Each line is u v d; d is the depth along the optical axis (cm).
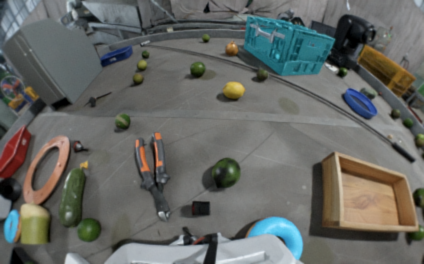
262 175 23.7
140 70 56.5
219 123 32.5
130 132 31.0
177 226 17.9
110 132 31.1
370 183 17.9
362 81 57.0
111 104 39.6
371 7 122.4
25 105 209.7
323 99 37.9
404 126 30.1
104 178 22.5
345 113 35.1
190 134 30.4
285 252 8.5
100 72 63.6
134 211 18.9
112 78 54.4
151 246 10.9
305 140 28.5
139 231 16.7
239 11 227.0
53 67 29.4
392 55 180.1
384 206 13.6
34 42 18.0
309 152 26.3
